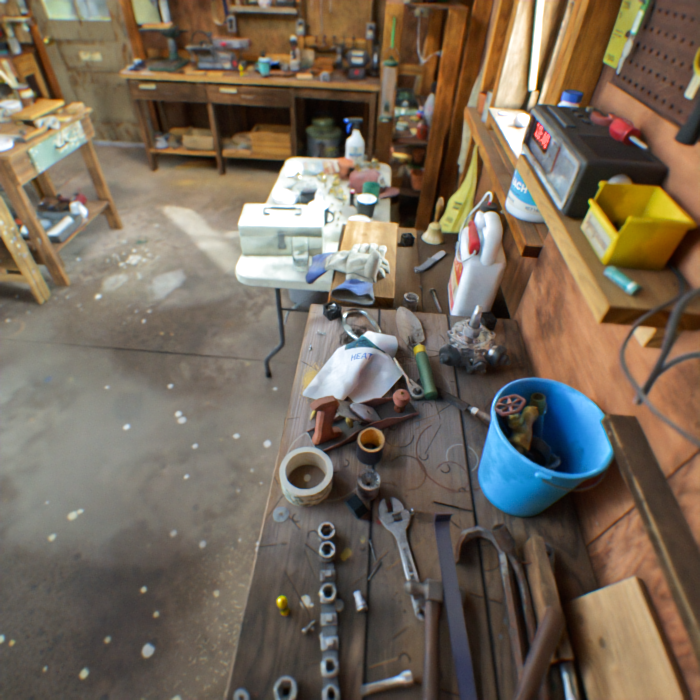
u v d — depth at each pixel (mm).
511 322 1162
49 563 1526
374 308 1244
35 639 1357
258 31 3709
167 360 2273
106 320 2480
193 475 1804
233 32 3654
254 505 1722
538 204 748
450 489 803
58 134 2406
